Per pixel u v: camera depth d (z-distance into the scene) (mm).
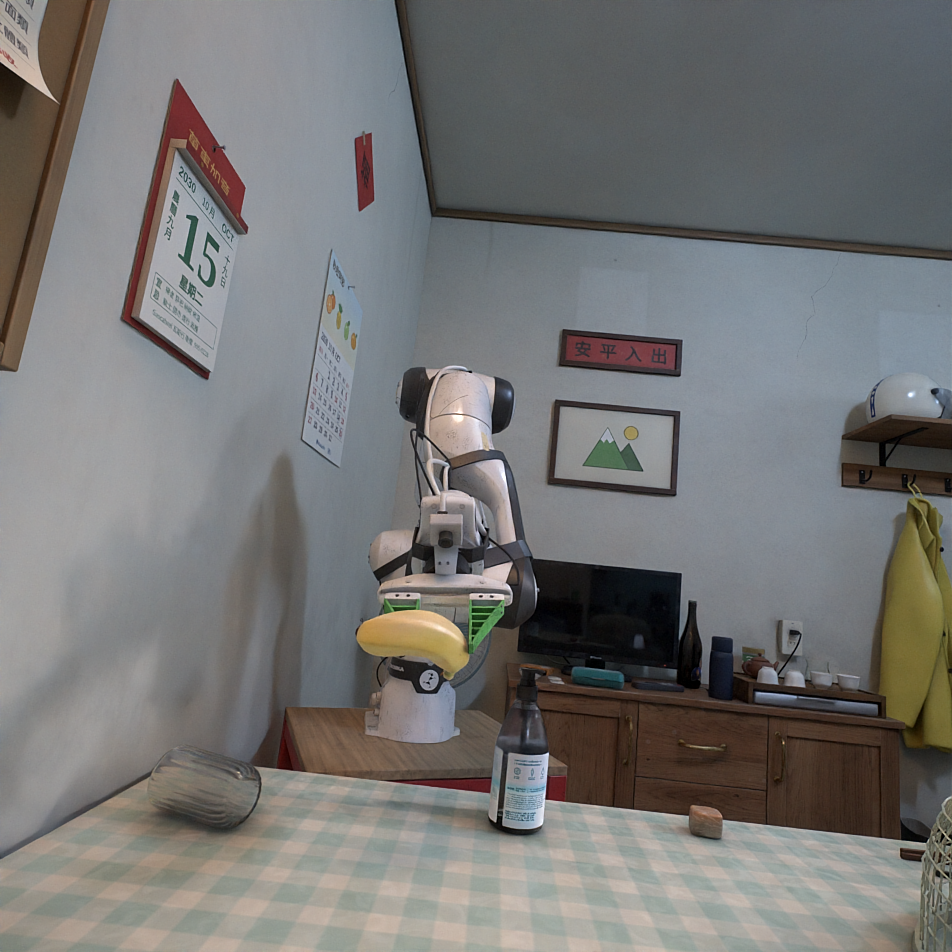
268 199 959
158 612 760
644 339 2414
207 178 730
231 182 828
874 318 2438
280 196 1004
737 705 1785
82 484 601
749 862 662
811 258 2487
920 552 2139
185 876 514
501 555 820
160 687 782
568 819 733
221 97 789
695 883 599
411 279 2234
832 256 2487
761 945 500
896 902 603
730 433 2362
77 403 583
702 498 2319
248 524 1005
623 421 2366
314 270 1200
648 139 2038
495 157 2199
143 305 649
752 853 688
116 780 706
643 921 518
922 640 2056
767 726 1786
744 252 2496
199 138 740
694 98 1854
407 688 1092
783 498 2315
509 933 479
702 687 2017
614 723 1800
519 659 2223
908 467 2329
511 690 1823
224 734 992
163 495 746
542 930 488
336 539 1557
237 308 891
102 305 604
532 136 2079
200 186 736
